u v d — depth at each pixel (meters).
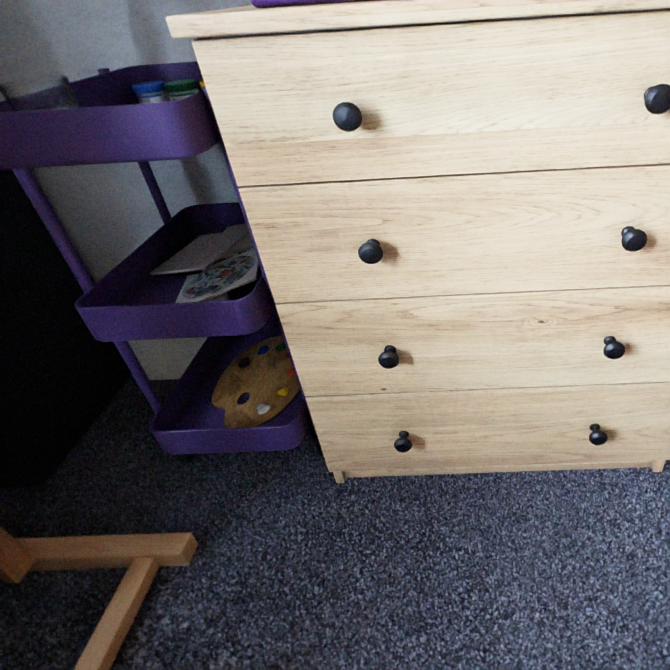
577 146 0.569
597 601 0.772
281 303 0.702
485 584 0.802
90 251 1.167
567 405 0.821
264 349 1.175
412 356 0.757
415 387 0.796
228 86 0.530
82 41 0.909
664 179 0.592
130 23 0.892
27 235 1.000
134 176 1.060
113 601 0.777
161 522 0.930
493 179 0.592
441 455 0.897
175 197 1.088
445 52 0.511
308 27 0.487
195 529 0.917
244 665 0.725
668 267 0.665
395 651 0.729
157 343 1.231
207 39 0.505
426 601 0.785
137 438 1.114
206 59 0.515
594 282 0.679
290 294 0.689
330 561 0.852
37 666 0.740
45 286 1.037
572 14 0.509
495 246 0.645
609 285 0.681
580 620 0.753
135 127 0.579
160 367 1.255
